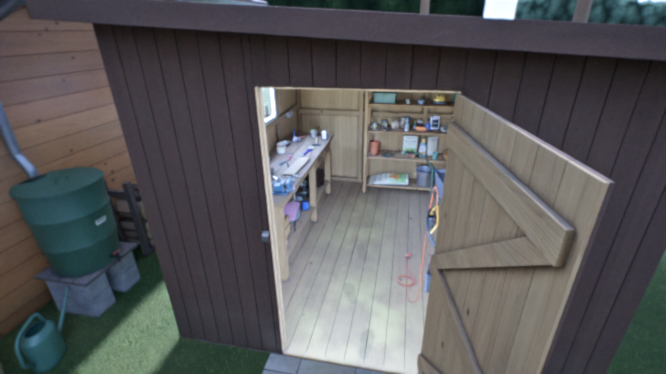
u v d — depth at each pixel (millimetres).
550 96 1505
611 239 1719
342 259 3651
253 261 2252
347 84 1656
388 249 3807
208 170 2022
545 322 857
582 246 728
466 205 1419
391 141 5107
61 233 2618
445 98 4418
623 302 1850
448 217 1666
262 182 1983
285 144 4027
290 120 4896
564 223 769
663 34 1186
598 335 1969
